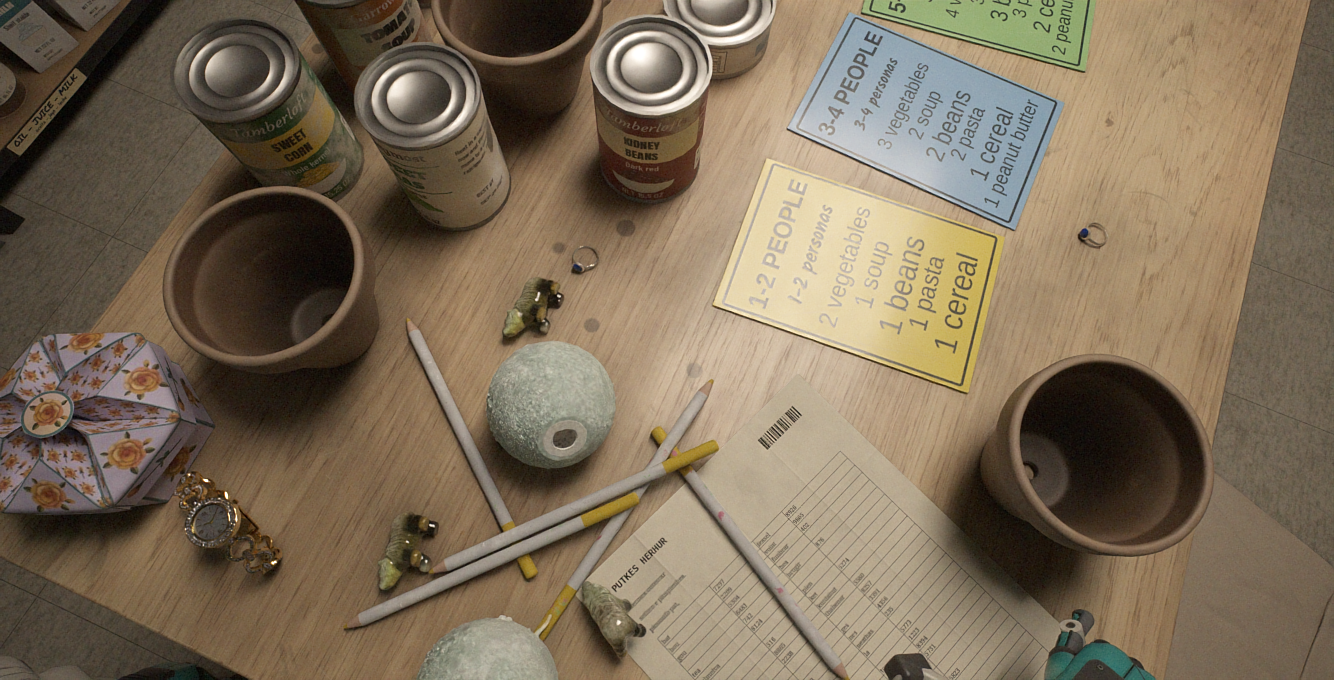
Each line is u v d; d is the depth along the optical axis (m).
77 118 1.527
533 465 0.449
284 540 0.468
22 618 1.233
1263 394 1.428
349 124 0.562
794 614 0.456
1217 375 0.523
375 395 0.498
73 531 0.465
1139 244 0.553
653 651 0.454
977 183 0.562
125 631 1.232
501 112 0.570
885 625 0.463
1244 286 0.546
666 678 0.450
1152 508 0.419
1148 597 0.475
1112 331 0.531
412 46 0.454
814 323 0.523
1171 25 0.618
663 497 0.484
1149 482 0.431
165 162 1.503
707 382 0.491
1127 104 0.592
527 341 0.514
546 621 0.445
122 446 0.423
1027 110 0.584
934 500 0.489
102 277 1.422
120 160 1.501
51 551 0.461
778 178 0.557
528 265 0.531
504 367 0.441
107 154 1.504
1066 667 0.364
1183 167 0.575
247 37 0.455
